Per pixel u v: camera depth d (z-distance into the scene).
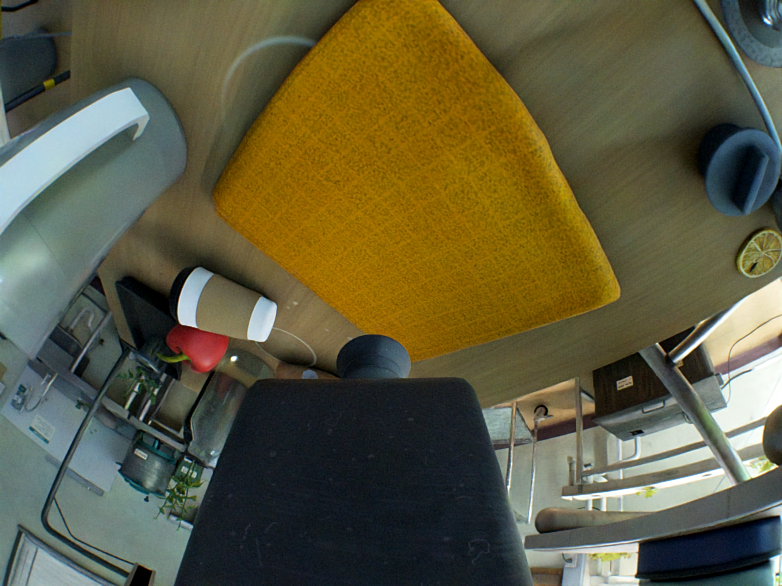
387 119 0.169
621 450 1.629
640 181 0.163
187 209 0.276
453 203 0.198
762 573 0.109
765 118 0.089
